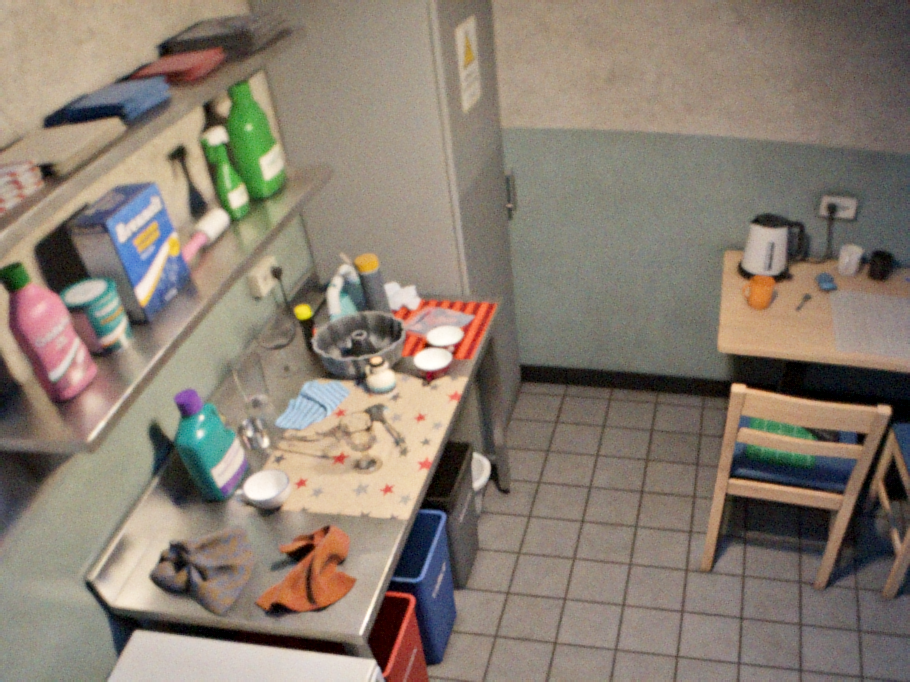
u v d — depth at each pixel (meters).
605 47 2.314
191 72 1.362
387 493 1.910
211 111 1.734
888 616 2.740
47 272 1.369
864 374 3.252
